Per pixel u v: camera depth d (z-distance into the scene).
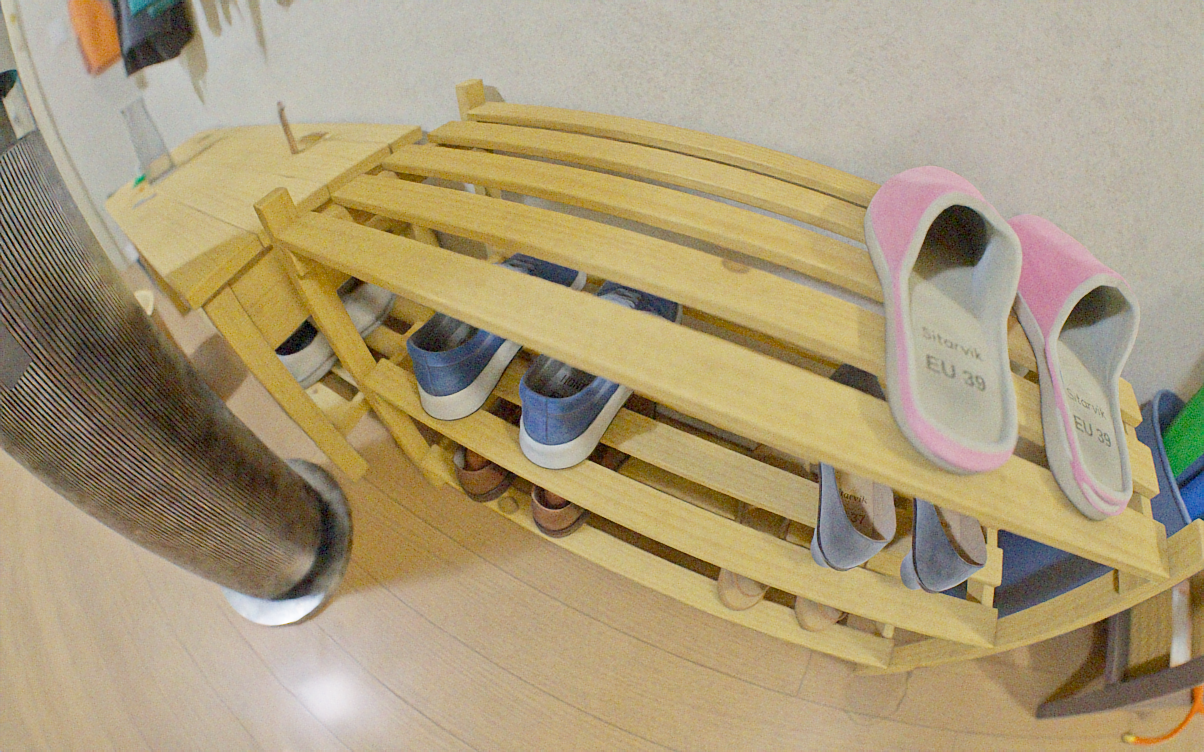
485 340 0.403
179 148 0.774
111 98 0.865
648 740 0.437
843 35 0.267
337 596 0.552
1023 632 0.211
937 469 0.161
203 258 0.362
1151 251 0.188
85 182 0.908
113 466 0.239
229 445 0.409
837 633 0.433
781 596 0.558
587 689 0.487
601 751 0.428
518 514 0.557
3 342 0.117
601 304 0.230
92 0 0.427
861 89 0.293
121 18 0.403
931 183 0.196
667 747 0.429
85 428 0.208
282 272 0.449
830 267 0.251
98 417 0.220
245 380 0.829
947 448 0.147
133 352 0.268
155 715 0.329
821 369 0.539
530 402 0.333
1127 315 0.142
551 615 0.556
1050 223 0.217
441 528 0.638
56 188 0.160
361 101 0.563
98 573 0.469
